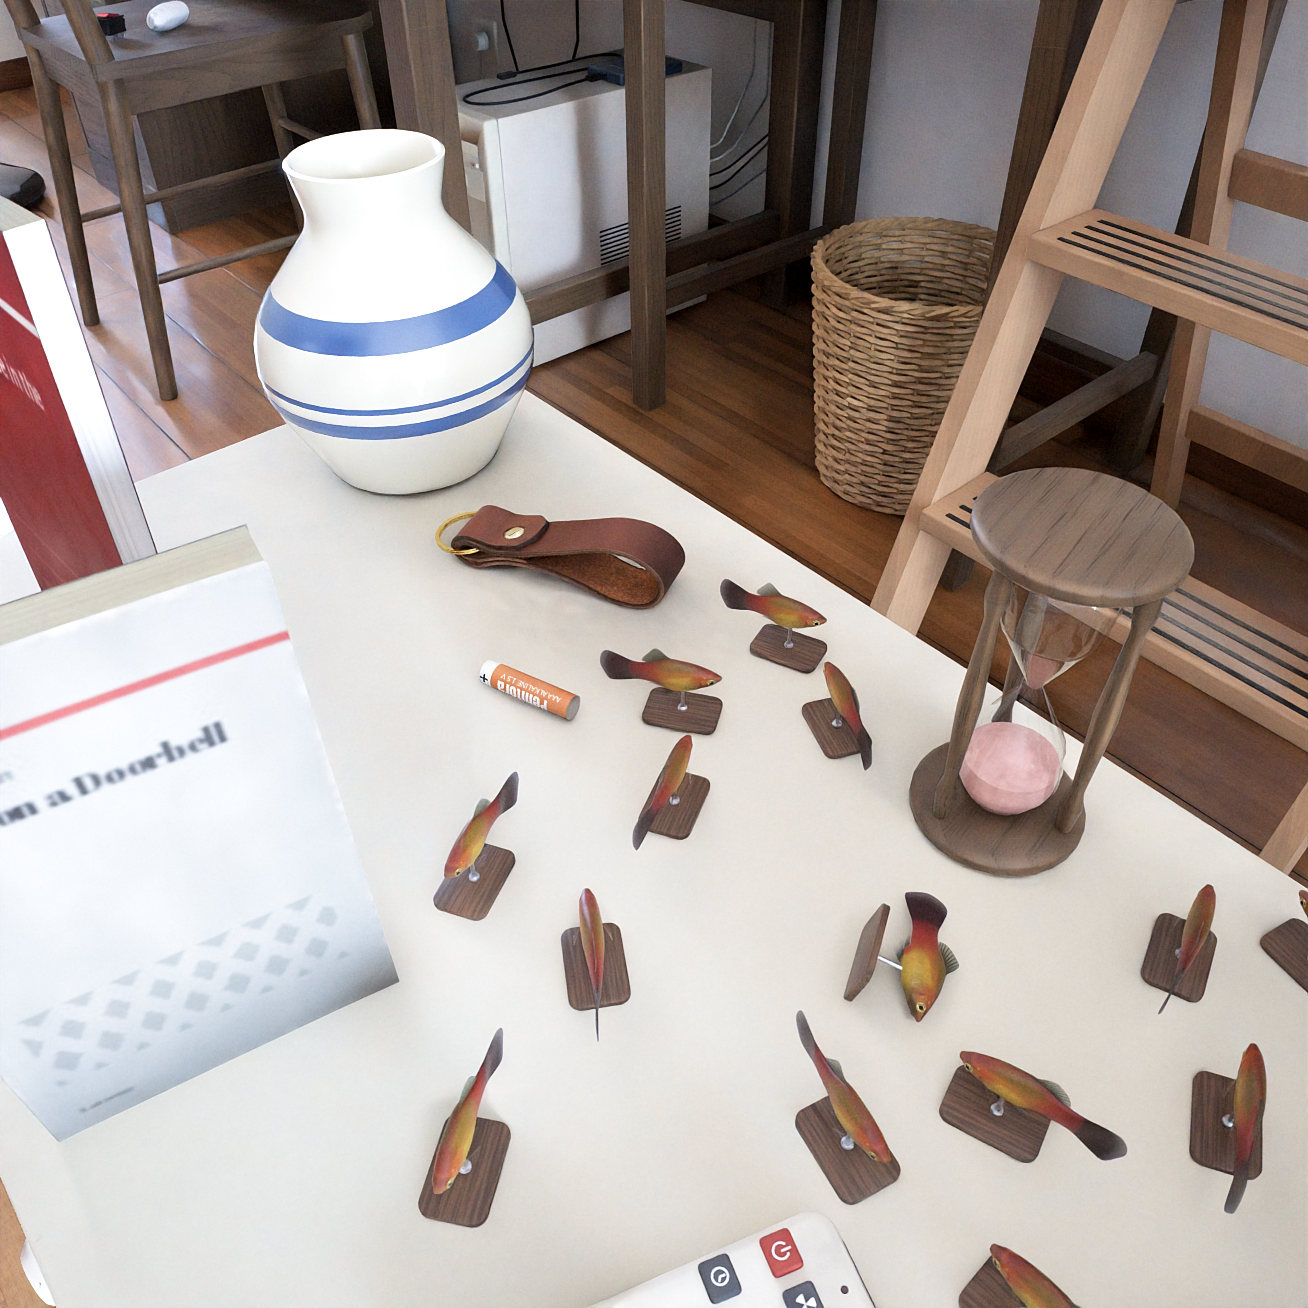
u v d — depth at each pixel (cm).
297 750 27.0
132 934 27.8
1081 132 83.6
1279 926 36.0
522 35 209.1
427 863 38.5
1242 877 37.8
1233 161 96.7
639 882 37.9
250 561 23.4
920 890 37.6
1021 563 30.0
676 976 35.2
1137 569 29.8
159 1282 28.2
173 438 151.3
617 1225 29.5
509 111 141.0
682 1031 33.7
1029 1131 31.0
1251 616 86.8
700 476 143.2
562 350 166.1
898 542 101.5
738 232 165.8
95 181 231.3
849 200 160.2
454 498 55.2
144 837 26.1
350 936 32.4
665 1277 26.9
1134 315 140.8
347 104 217.0
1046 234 86.2
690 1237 29.2
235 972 30.7
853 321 120.6
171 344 172.7
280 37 142.0
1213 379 136.5
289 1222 29.4
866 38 145.2
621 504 54.8
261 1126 31.5
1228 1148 30.5
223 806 26.9
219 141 204.3
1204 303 77.7
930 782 40.0
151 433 152.3
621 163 155.1
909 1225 29.4
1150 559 30.1
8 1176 30.2
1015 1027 33.7
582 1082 32.5
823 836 39.4
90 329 177.3
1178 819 39.8
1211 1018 33.9
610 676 43.8
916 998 33.6
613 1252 28.9
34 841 24.5
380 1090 32.3
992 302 90.8
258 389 161.3
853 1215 29.6
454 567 51.0
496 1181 30.1
